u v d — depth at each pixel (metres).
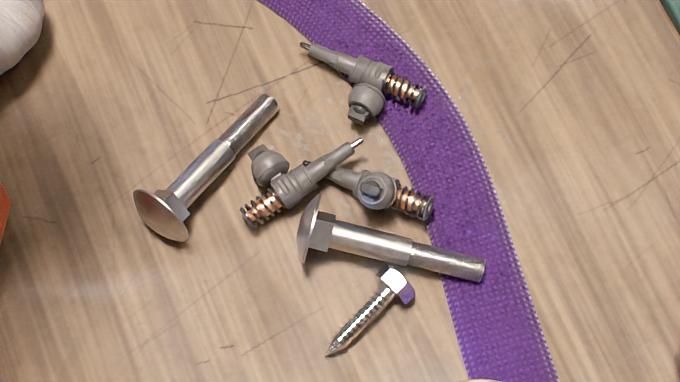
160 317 0.485
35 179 0.506
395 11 0.526
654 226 0.491
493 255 0.487
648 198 0.495
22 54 0.503
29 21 0.497
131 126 0.513
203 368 0.478
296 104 0.514
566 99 0.510
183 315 0.485
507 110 0.510
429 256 0.477
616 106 0.509
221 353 0.479
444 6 0.527
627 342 0.476
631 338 0.476
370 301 0.475
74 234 0.498
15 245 0.497
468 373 0.472
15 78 0.522
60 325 0.485
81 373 0.479
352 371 0.475
